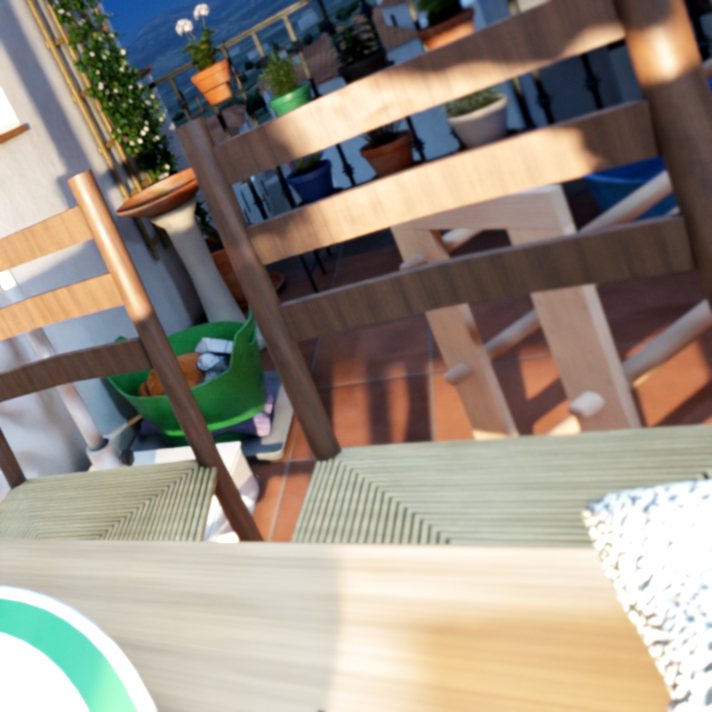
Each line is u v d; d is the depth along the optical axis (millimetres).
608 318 1335
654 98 458
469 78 529
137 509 810
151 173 2274
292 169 2018
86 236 804
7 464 1022
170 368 797
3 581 324
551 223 712
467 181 559
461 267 587
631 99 3021
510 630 181
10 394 983
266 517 1302
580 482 535
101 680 212
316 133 613
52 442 1601
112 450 1302
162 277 2324
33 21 2113
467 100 1706
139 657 238
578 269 532
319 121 608
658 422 1049
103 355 862
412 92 559
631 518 118
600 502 129
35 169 1880
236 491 831
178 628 241
